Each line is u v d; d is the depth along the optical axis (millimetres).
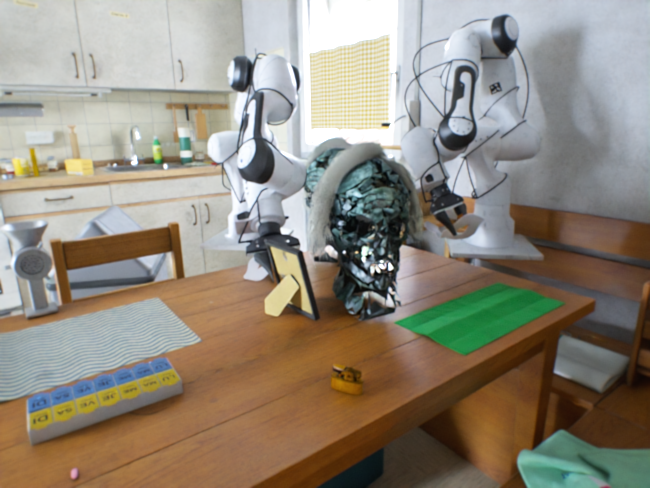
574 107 1488
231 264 3260
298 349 852
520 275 1756
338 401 691
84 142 3039
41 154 2905
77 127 2996
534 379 1106
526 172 1663
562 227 1538
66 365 809
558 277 1576
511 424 1378
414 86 2025
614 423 1057
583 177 1502
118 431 632
